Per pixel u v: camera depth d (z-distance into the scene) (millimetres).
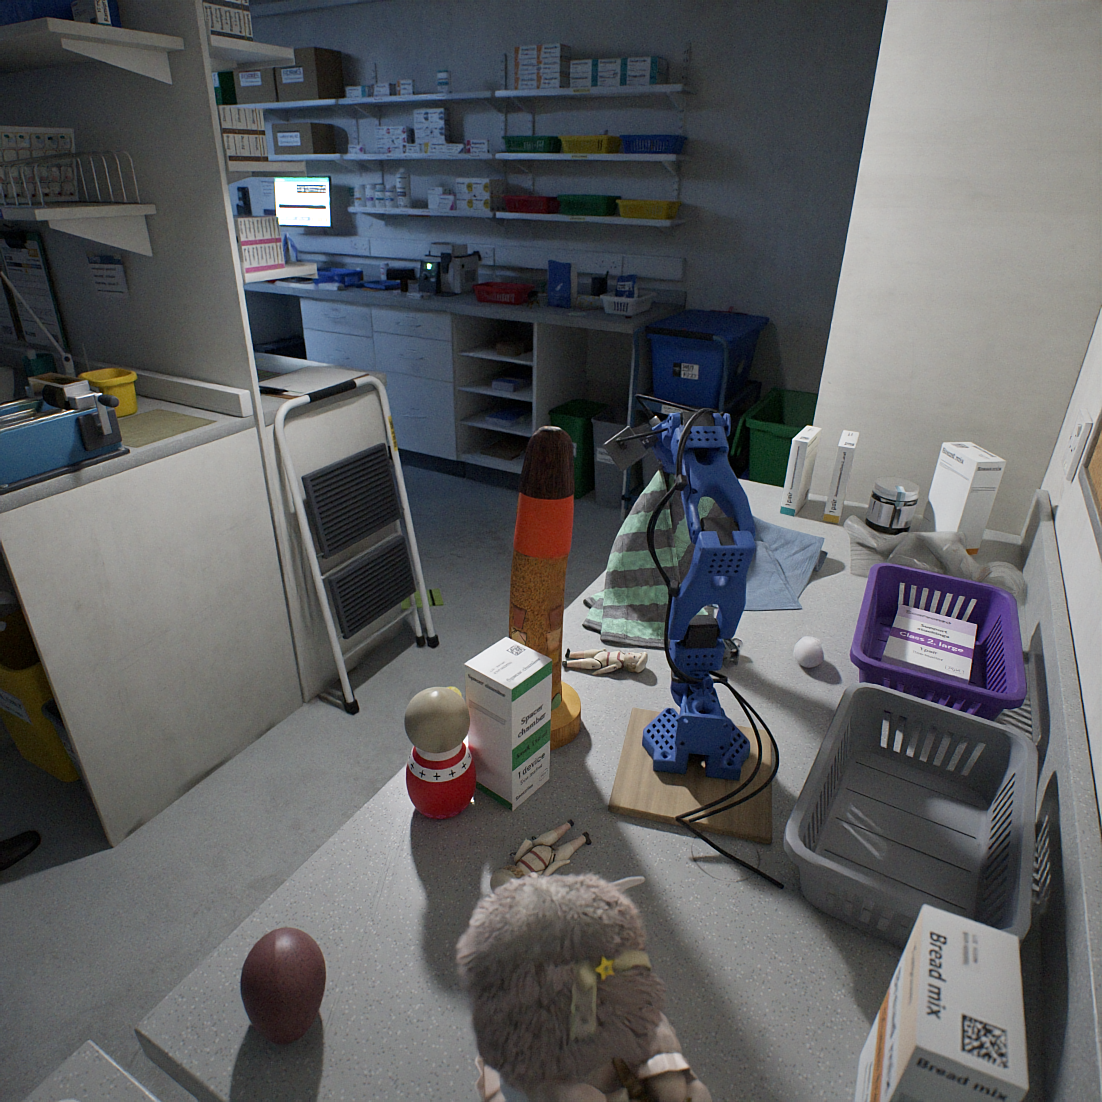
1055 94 1093
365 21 3750
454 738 646
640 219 3263
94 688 1621
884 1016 457
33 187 1694
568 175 3563
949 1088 360
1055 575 958
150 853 1751
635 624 975
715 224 3325
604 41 3238
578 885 425
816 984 554
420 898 618
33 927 1565
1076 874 548
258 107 4026
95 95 1680
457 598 2841
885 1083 402
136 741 1752
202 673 1882
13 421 1474
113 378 1747
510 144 3443
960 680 855
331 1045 509
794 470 1297
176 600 1759
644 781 730
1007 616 904
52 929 1562
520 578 722
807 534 1175
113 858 1734
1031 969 564
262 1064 496
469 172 3810
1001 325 1251
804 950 580
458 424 3756
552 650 762
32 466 1410
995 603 954
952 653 898
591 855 661
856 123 2905
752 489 1444
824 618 1025
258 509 1917
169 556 1713
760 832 674
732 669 915
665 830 687
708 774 733
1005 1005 376
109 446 1539
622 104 3310
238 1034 514
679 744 710
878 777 749
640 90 3046
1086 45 1053
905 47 1161
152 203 1728
